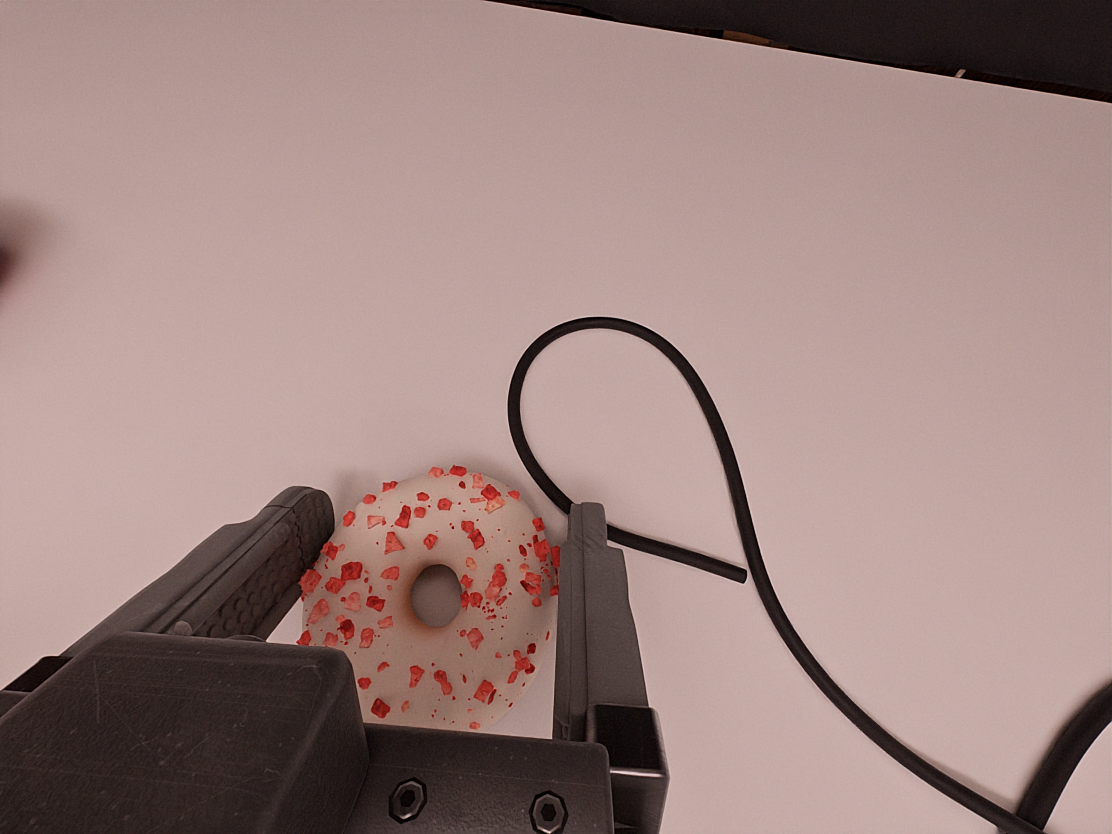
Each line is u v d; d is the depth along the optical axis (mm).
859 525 161
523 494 167
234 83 257
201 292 204
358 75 257
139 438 179
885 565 156
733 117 239
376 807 54
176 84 258
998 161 223
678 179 223
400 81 255
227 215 221
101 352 194
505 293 201
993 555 156
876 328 190
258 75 259
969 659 145
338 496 169
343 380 186
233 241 215
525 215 217
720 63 255
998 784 133
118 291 205
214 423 180
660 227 212
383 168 230
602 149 232
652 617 151
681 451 172
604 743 69
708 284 200
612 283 201
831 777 135
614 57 259
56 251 214
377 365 189
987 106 238
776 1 246
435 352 190
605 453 173
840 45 251
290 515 130
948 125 233
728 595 153
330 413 181
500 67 258
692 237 210
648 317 194
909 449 171
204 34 274
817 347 187
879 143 230
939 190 217
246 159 235
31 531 166
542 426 177
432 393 183
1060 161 223
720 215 214
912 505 163
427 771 57
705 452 172
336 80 256
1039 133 230
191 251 213
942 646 147
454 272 205
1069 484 165
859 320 192
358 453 175
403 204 221
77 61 267
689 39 263
